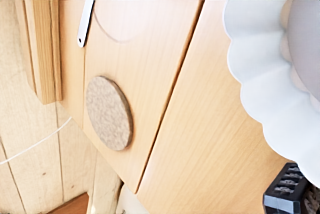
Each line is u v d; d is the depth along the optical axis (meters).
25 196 0.781
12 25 0.426
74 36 0.262
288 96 0.095
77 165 0.881
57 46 0.302
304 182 0.091
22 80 0.510
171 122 0.174
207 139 0.151
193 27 0.135
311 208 0.085
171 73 0.158
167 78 0.163
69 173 0.878
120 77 0.212
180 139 0.172
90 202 1.183
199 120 0.151
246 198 0.140
